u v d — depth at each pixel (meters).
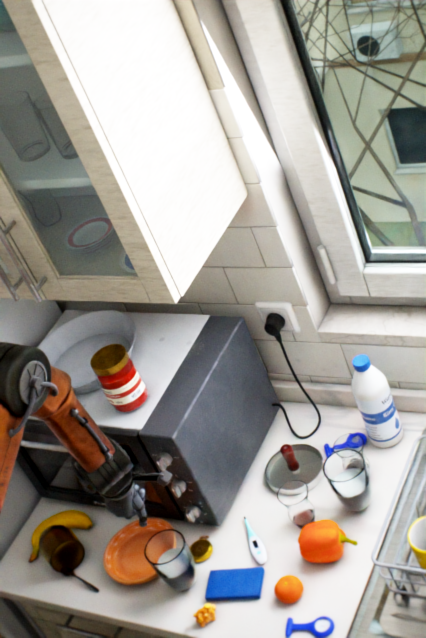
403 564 1.820
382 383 1.985
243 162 1.884
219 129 1.833
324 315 2.148
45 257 1.794
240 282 2.112
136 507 1.730
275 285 2.074
